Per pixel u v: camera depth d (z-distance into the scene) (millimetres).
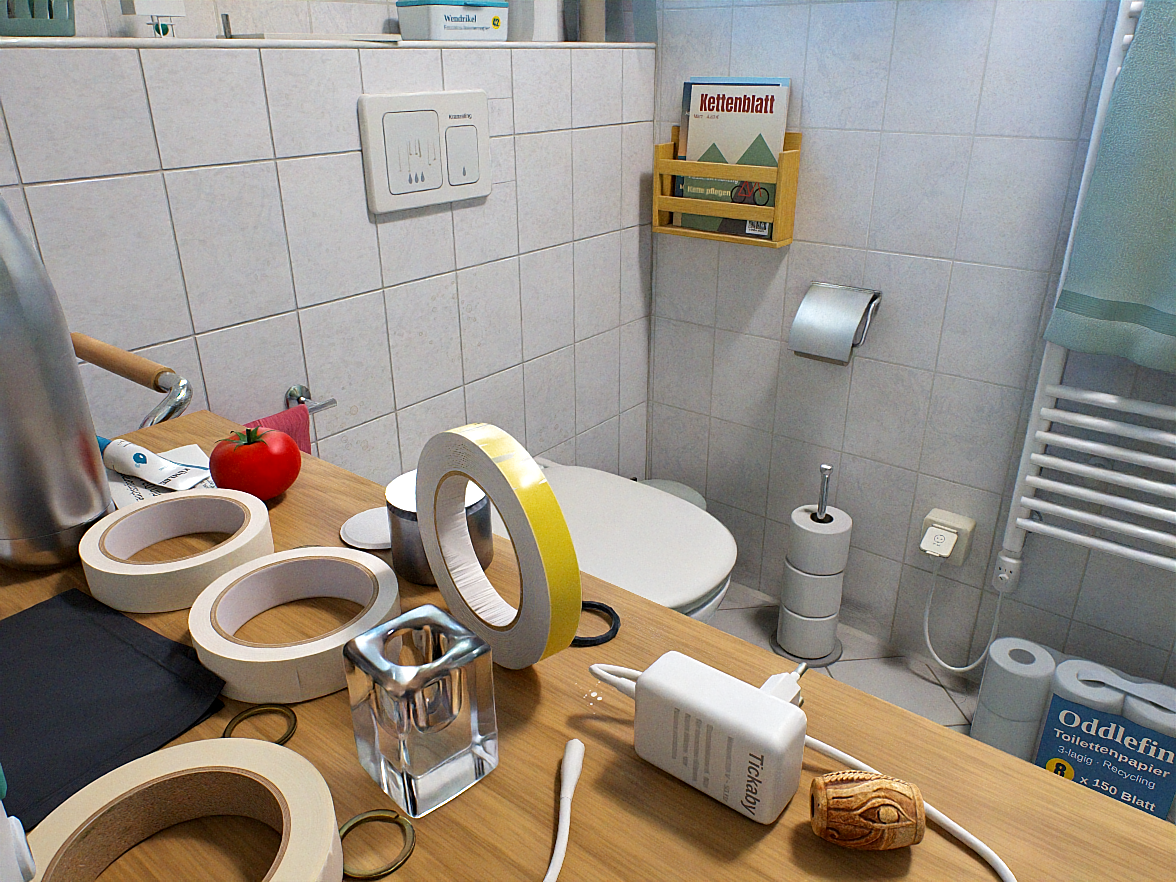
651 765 374
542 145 1521
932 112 1430
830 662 1755
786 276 1688
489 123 1412
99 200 982
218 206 1092
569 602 384
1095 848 334
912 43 1415
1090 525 1403
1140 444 1396
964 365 1530
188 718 398
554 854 326
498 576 511
